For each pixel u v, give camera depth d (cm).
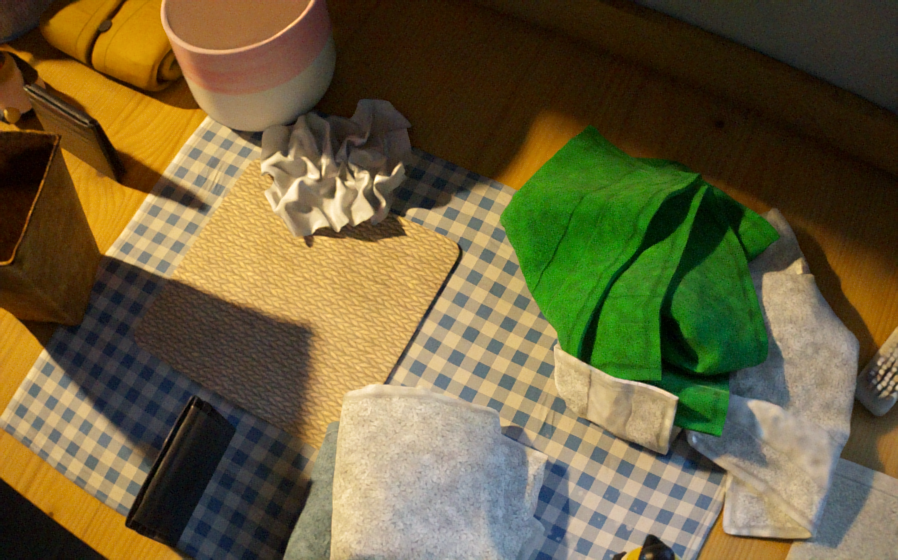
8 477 66.7
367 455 60.5
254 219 76.3
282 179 76.6
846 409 64.4
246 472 66.5
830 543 61.7
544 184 73.8
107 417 68.9
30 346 72.0
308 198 76.0
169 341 71.5
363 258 74.2
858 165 76.9
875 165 76.6
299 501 65.5
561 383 66.8
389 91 82.2
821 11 68.2
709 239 69.6
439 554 57.6
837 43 70.1
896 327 69.7
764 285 67.9
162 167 79.6
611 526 63.8
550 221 71.2
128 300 73.6
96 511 65.4
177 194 78.1
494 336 70.9
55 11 83.5
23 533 152.9
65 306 68.7
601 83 81.7
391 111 80.2
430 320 71.8
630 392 63.7
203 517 65.1
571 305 67.3
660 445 64.3
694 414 63.4
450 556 57.9
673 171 72.9
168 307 72.9
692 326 63.1
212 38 82.4
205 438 61.8
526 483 63.7
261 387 69.5
